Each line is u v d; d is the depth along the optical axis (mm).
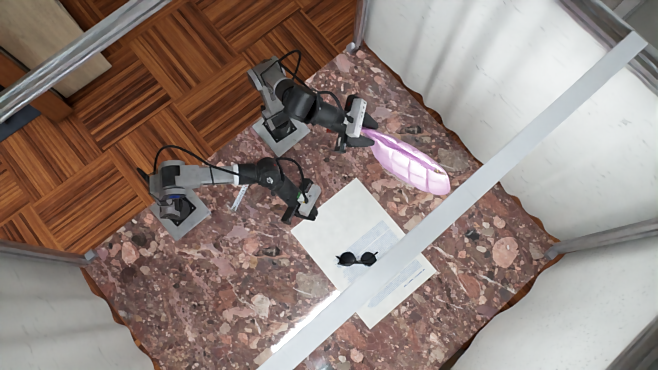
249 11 2863
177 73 2767
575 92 860
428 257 1687
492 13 1193
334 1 2886
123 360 1432
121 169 2635
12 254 1262
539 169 1475
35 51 2316
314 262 1677
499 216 1723
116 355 1425
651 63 894
